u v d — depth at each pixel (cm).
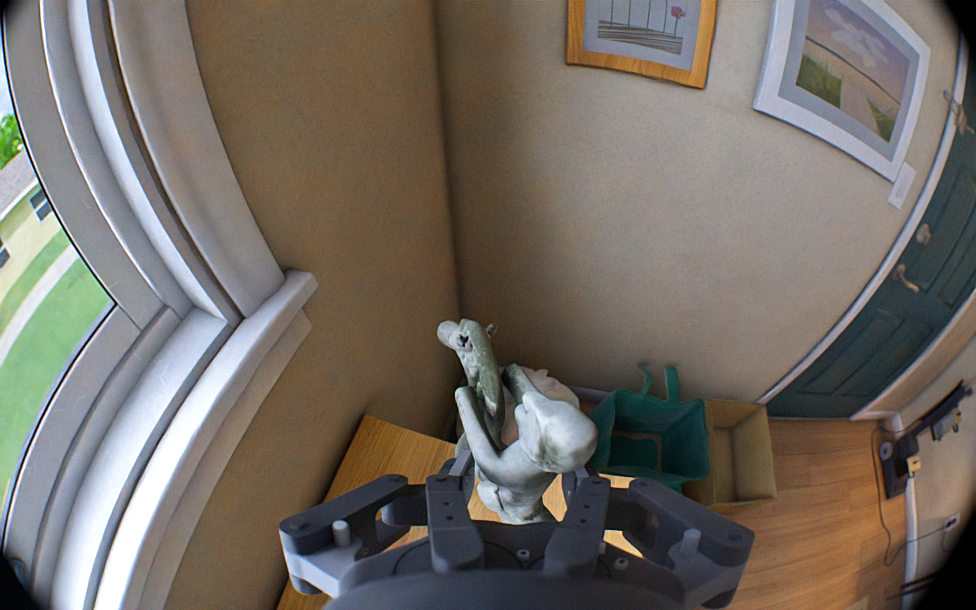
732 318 74.3
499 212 75.1
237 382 21.0
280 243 28.7
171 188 15.2
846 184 37.1
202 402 18.4
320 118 29.7
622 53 42.1
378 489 9.7
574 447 8.9
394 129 45.2
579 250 76.0
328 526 6.8
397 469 41.9
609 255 74.2
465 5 43.9
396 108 44.1
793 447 88.8
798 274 56.9
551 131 57.9
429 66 50.3
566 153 60.2
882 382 63.2
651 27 37.1
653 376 102.8
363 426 47.0
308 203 31.6
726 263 64.0
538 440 10.0
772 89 34.1
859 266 45.6
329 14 24.8
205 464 18.9
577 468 9.3
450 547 5.7
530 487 12.5
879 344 54.7
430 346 81.1
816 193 42.7
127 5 5.8
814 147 37.2
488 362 15.4
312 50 24.9
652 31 37.5
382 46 35.8
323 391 39.2
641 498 8.6
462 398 15.7
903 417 59.8
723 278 67.1
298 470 34.1
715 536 5.1
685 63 39.1
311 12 22.4
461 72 53.8
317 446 38.3
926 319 35.6
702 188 54.8
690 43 36.2
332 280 38.5
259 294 25.9
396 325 59.5
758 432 83.4
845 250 45.9
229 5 13.9
